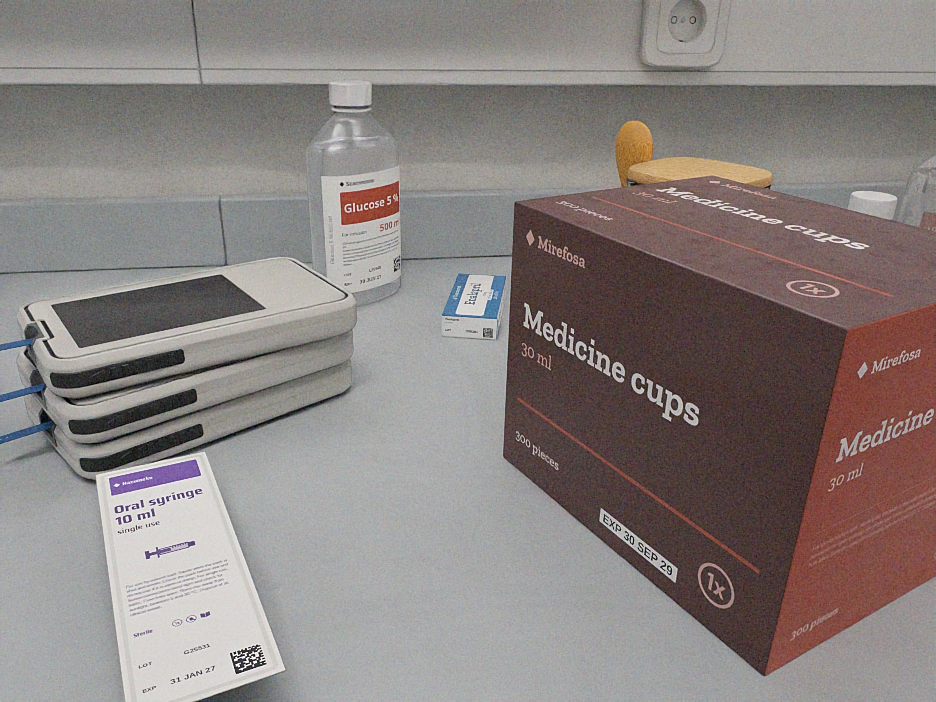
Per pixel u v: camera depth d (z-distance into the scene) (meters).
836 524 0.316
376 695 0.322
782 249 0.350
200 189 0.796
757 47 0.780
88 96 0.743
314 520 0.427
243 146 0.786
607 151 0.851
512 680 0.331
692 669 0.338
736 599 0.339
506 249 0.855
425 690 0.325
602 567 0.397
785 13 0.770
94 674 0.329
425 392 0.566
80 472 0.449
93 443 0.447
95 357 0.429
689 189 0.455
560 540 0.416
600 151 0.850
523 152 0.836
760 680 0.333
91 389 0.432
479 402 0.553
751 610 0.333
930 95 0.888
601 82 0.768
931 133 0.907
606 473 0.400
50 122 0.747
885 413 0.303
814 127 0.880
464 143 0.822
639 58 0.764
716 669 0.338
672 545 0.368
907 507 0.346
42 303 0.497
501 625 0.359
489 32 0.731
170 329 0.463
